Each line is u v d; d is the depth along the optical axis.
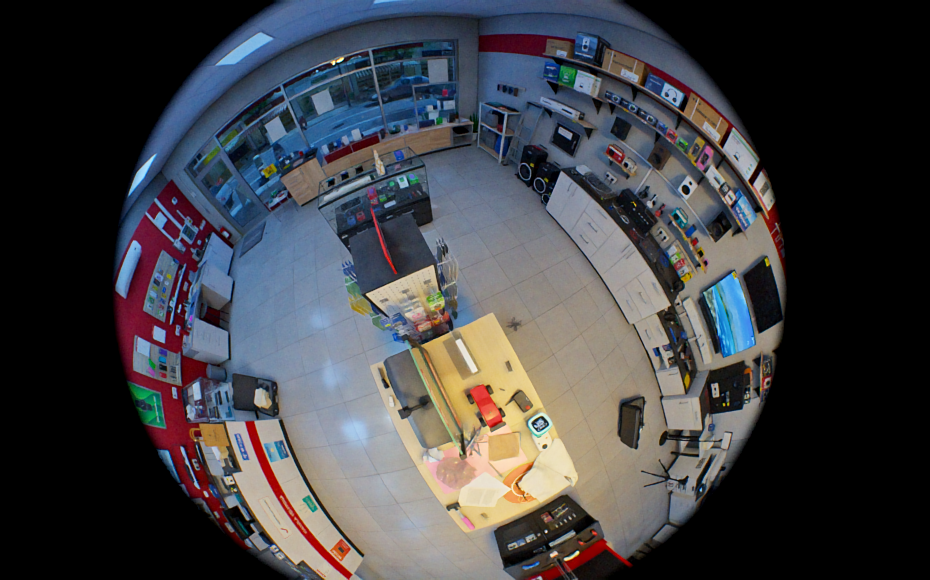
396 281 0.703
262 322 2.069
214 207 1.913
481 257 2.377
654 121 0.641
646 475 0.798
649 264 1.326
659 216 1.293
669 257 1.331
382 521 0.979
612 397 1.532
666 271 1.277
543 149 2.543
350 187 1.652
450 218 2.673
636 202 1.435
